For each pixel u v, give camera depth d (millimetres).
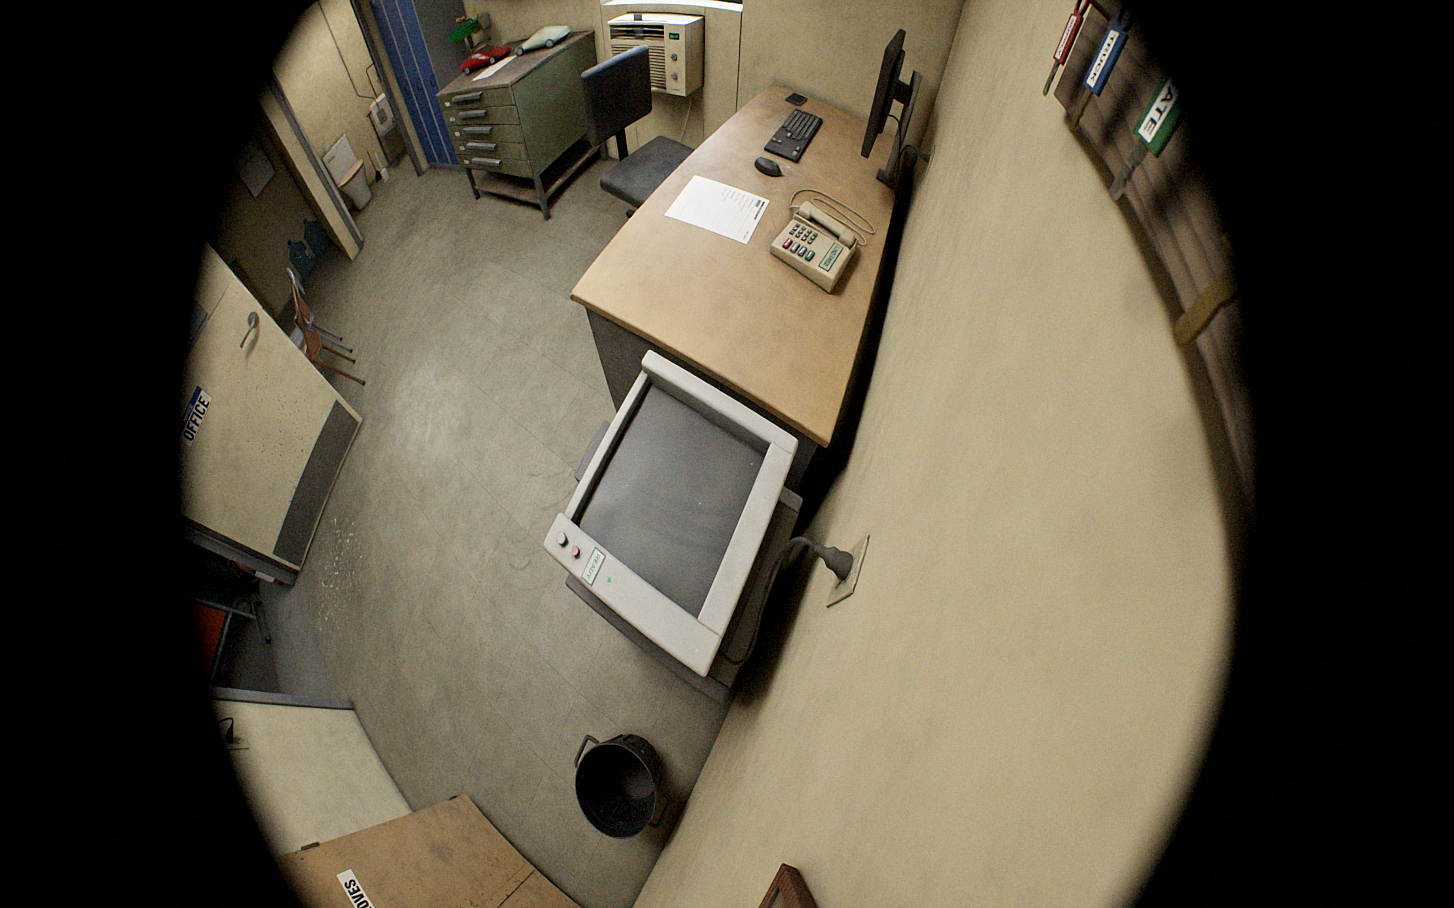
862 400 1029
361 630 1191
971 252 372
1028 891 55
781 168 1166
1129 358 88
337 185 2255
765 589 610
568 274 1943
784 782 375
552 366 1727
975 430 261
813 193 1120
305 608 1151
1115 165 82
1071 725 75
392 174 2811
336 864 300
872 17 1013
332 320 1936
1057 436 143
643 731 1219
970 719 141
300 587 1183
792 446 706
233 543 712
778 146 1200
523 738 1162
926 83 1102
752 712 798
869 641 339
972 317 329
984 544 197
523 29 1649
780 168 1165
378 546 1354
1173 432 58
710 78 1640
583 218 2125
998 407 228
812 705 422
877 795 190
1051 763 76
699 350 869
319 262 2328
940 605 229
